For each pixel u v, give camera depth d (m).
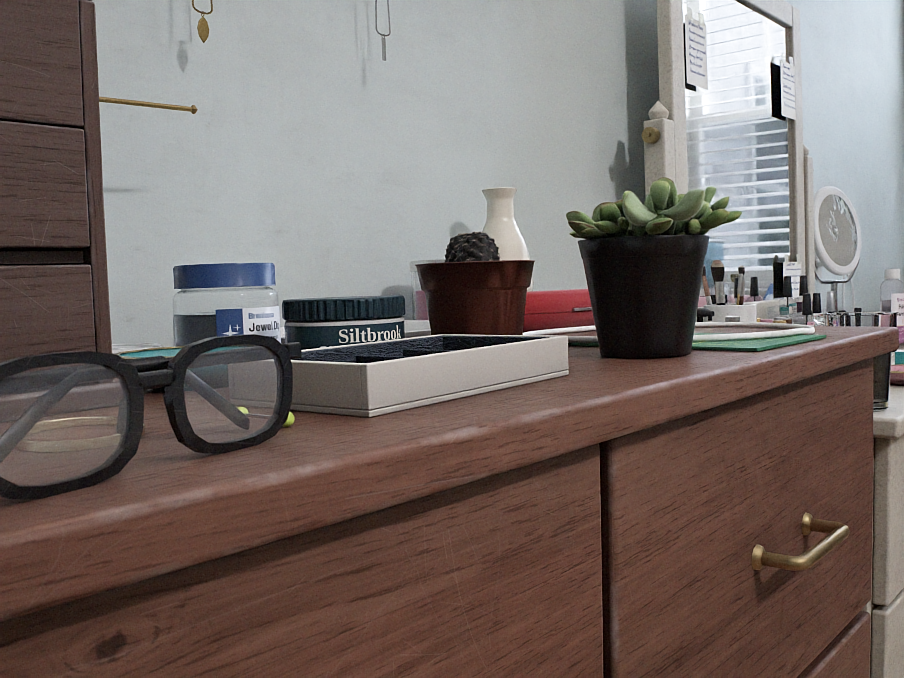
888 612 0.925
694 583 0.512
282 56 0.869
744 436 0.562
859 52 2.304
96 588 0.220
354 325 0.534
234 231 0.831
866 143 2.355
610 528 0.443
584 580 0.420
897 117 2.600
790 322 1.383
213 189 0.812
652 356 0.574
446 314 0.587
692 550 0.508
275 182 0.866
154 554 0.232
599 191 1.319
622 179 1.369
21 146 0.391
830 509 0.698
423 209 1.028
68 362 0.245
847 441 0.728
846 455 0.727
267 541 0.261
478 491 0.358
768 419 0.592
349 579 0.305
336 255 0.928
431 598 0.338
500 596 0.371
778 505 0.611
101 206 0.424
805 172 1.728
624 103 1.371
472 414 0.364
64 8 0.407
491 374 0.435
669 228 0.570
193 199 0.797
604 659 0.450
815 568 0.675
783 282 1.559
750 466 0.571
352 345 0.482
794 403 0.630
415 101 1.014
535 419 0.362
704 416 0.516
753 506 0.576
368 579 0.312
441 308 0.589
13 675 0.218
